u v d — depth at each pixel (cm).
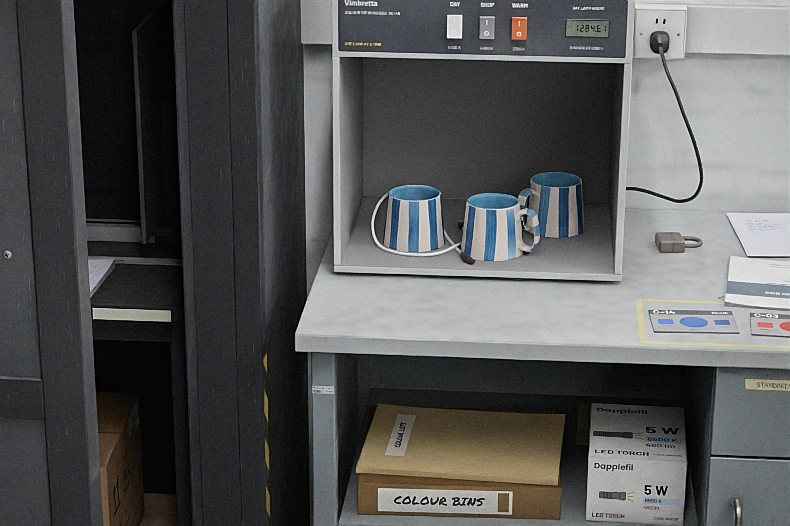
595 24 274.8
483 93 315.8
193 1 262.4
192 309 276.8
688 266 297.3
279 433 307.7
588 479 285.5
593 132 316.6
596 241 302.4
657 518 286.4
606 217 313.8
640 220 318.6
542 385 334.7
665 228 314.7
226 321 279.0
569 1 274.0
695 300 283.3
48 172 163.6
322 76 323.6
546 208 303.1
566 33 275.6
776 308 279.5
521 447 297.5
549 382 334.4
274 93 289.4
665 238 303.9
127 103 327.5
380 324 273.7
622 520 287.3
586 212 316.2
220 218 273.4
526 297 284.2
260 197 273.2
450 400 329.9
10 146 163.6
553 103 315.4
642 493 285.3
